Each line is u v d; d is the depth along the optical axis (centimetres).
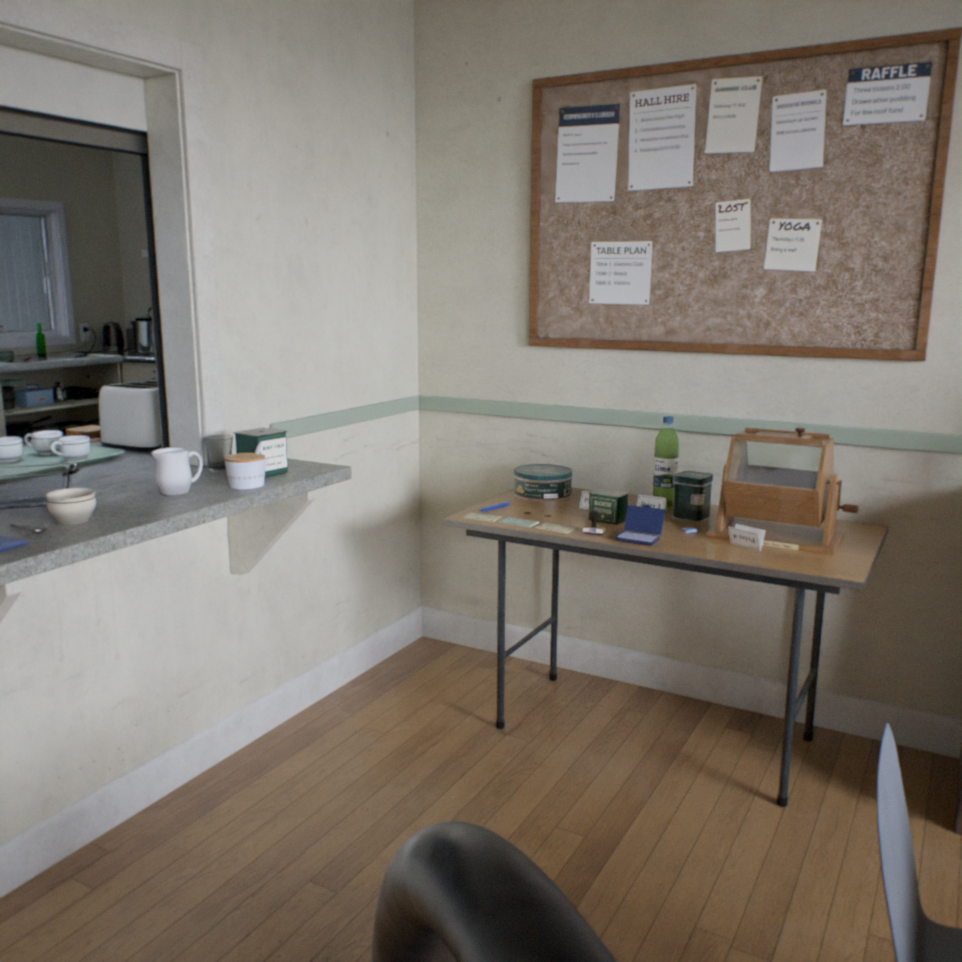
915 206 247.9
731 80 265.2
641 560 246.8
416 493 349.5
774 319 271.9
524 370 318.7
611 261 293.7
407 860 24.9
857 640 278.9
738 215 271.4
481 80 306.1
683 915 202.0
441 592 355.2
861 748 274.8
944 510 259.8
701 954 190.2
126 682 234.8
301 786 253.5
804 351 268.4
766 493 240.1
